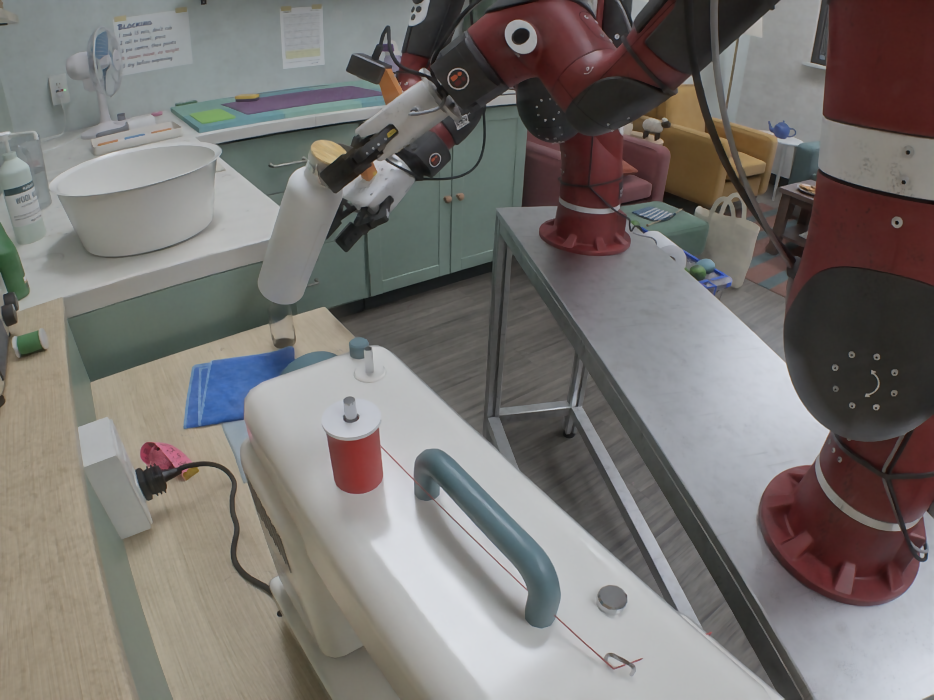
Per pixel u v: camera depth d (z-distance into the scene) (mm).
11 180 870
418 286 2656
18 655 304
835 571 518
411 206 2342
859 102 235
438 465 262
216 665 468
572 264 1143
